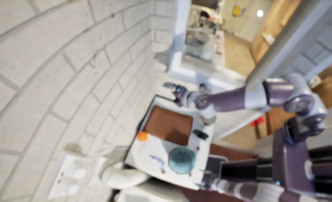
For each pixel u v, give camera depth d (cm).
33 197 11.9
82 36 18.8
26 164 11.4
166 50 58.1
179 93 40.5
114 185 39.5
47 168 16.5
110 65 33.0
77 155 25.5
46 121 16.0
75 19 15.0
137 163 68.8
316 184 20.1
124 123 57.9
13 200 8.1
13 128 9.3
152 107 91.3
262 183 22.2
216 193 120.1
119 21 27.7
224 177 102.0
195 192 122.3
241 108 25.9
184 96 39.6
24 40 8.2
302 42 24.9
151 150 74.0
